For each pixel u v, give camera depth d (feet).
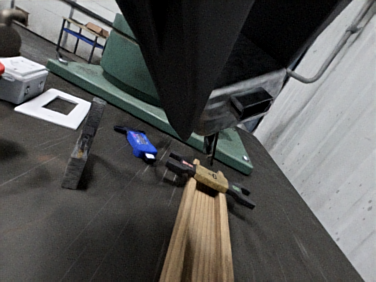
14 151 0.615
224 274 0.502
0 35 6.408
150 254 0.529
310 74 2.861
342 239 1.263
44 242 0.434
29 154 0.633
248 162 1.422
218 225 0.691
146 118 1.364
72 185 0.585
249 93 0.250
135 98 1.484
